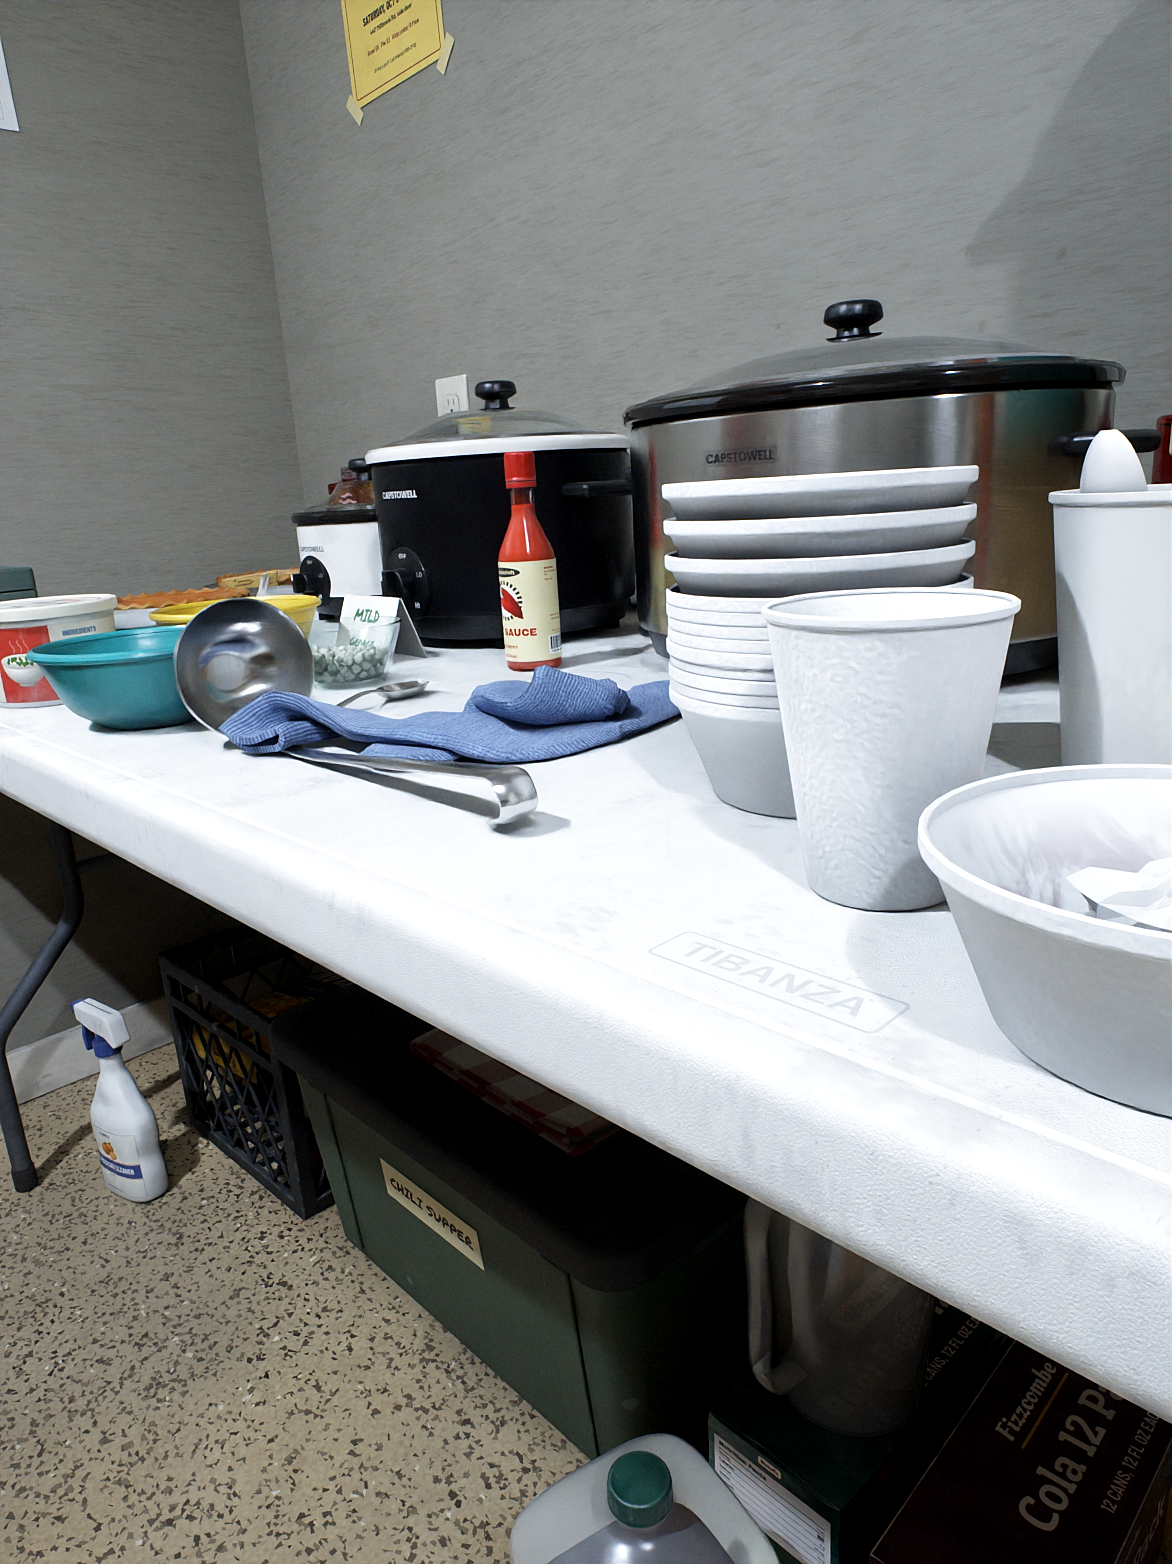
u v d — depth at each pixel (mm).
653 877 392
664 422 721
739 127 1054
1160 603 405
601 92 1164
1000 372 590
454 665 902
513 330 1352
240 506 1739
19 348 1478
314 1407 1055
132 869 1710
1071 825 313
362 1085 1074
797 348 695
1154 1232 201
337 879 413
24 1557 921
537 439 912
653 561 766
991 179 895
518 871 407
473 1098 1057
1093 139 834
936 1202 232
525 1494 950
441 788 528
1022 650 655
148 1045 1764
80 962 1676
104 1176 1406
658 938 340
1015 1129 232
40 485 1525
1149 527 398
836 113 979
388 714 716
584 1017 310
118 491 1601
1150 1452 819
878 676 315
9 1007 1371
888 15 924
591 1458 971
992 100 880
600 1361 894
